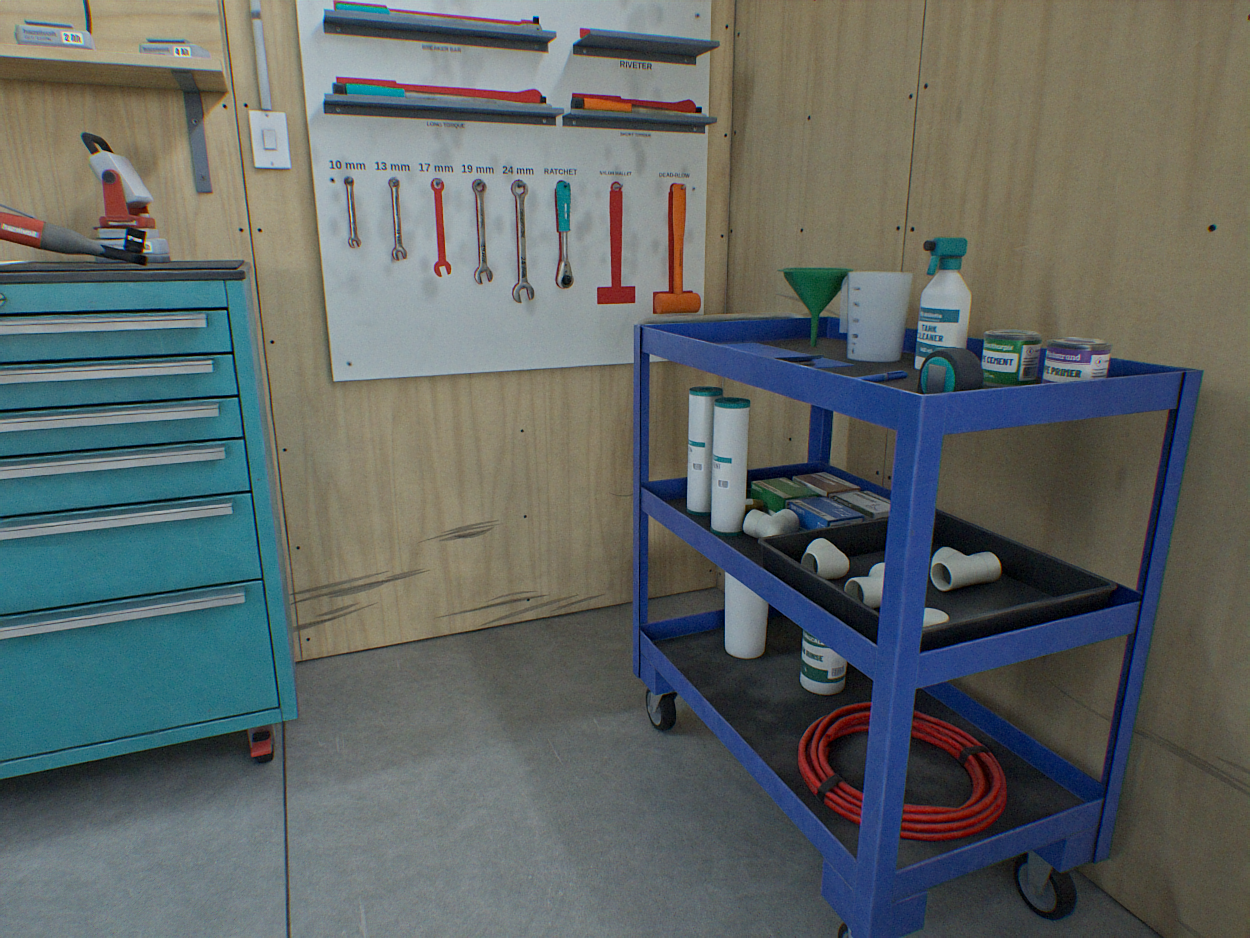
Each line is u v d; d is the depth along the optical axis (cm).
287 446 195.9
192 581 148.2
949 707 154.3
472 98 186.1
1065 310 131.8
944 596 125.4
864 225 174.0
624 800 159.2
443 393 207.1
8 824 152.7
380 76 181.6
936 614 111.8
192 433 142.0
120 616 141.8
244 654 155.0
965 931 129.3
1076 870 141.7
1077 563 134.7
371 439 203.1
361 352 194.8
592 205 207.3
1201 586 116.3
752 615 168.6
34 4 156.3
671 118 202.8
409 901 135.1
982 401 92.9
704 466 159.1
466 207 195.6
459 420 210.4
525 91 194.2
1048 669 142.3
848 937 121.0
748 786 163.3
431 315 198.8
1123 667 120.7
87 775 166.5
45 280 128.0
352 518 206.2
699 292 224.9
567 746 176.1
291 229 184.5
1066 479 134.9
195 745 176.3
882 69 164.1
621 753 173.7
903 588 95.1
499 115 193.1
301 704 191.8
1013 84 136.3
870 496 158.0
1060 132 129.2
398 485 208.6
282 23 174.0
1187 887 123.0
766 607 170.3
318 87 177.5
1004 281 142.2
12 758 144.1
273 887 137.9
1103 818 123.1
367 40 178.9
